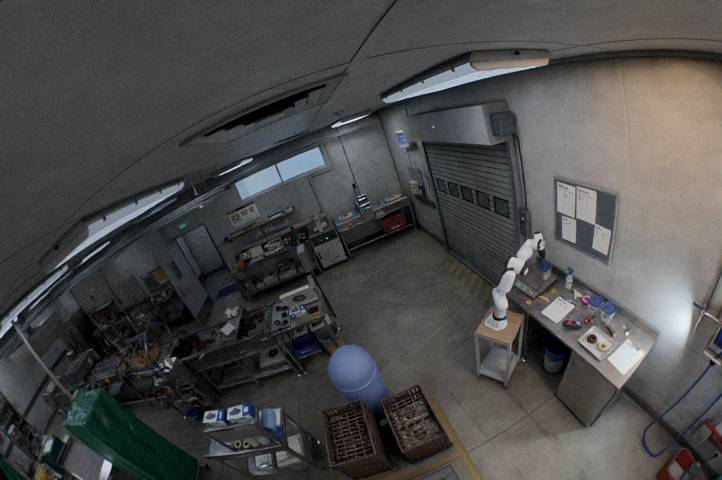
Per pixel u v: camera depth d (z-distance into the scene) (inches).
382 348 137.20
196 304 214.44
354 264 232.40
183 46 7.88
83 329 182.36
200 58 9.98
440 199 178.56
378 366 126.49
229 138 41.08
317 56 18.76
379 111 223.63
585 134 57.07
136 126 13.05
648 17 8.81
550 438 61.31
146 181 37.31
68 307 186.21
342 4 10.43
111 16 3.20
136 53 5.99
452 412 90.09
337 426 83.32
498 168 105.40
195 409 114.98
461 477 62.89
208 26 7.47
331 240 228.97
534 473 52.36
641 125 37.14
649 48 22.55
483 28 20.06
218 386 125.78
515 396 84.67
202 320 213.50
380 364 127.33
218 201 216.57
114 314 203.07
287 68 19.05
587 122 54.38
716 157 18.06
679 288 35.56
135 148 17.25
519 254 76.28
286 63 17.61
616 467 35.30
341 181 241.29
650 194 41.49
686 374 29.31
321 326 145.88
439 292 163.63
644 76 29.60
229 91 18.14
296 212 239.96
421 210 231.55
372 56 24.56
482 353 111.62
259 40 11.41
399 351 131.52
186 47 8.12
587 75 46.19
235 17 7.87
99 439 37.42
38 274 30.19
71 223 22.16
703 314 23.74
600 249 65.18
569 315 72.45
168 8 4.81
